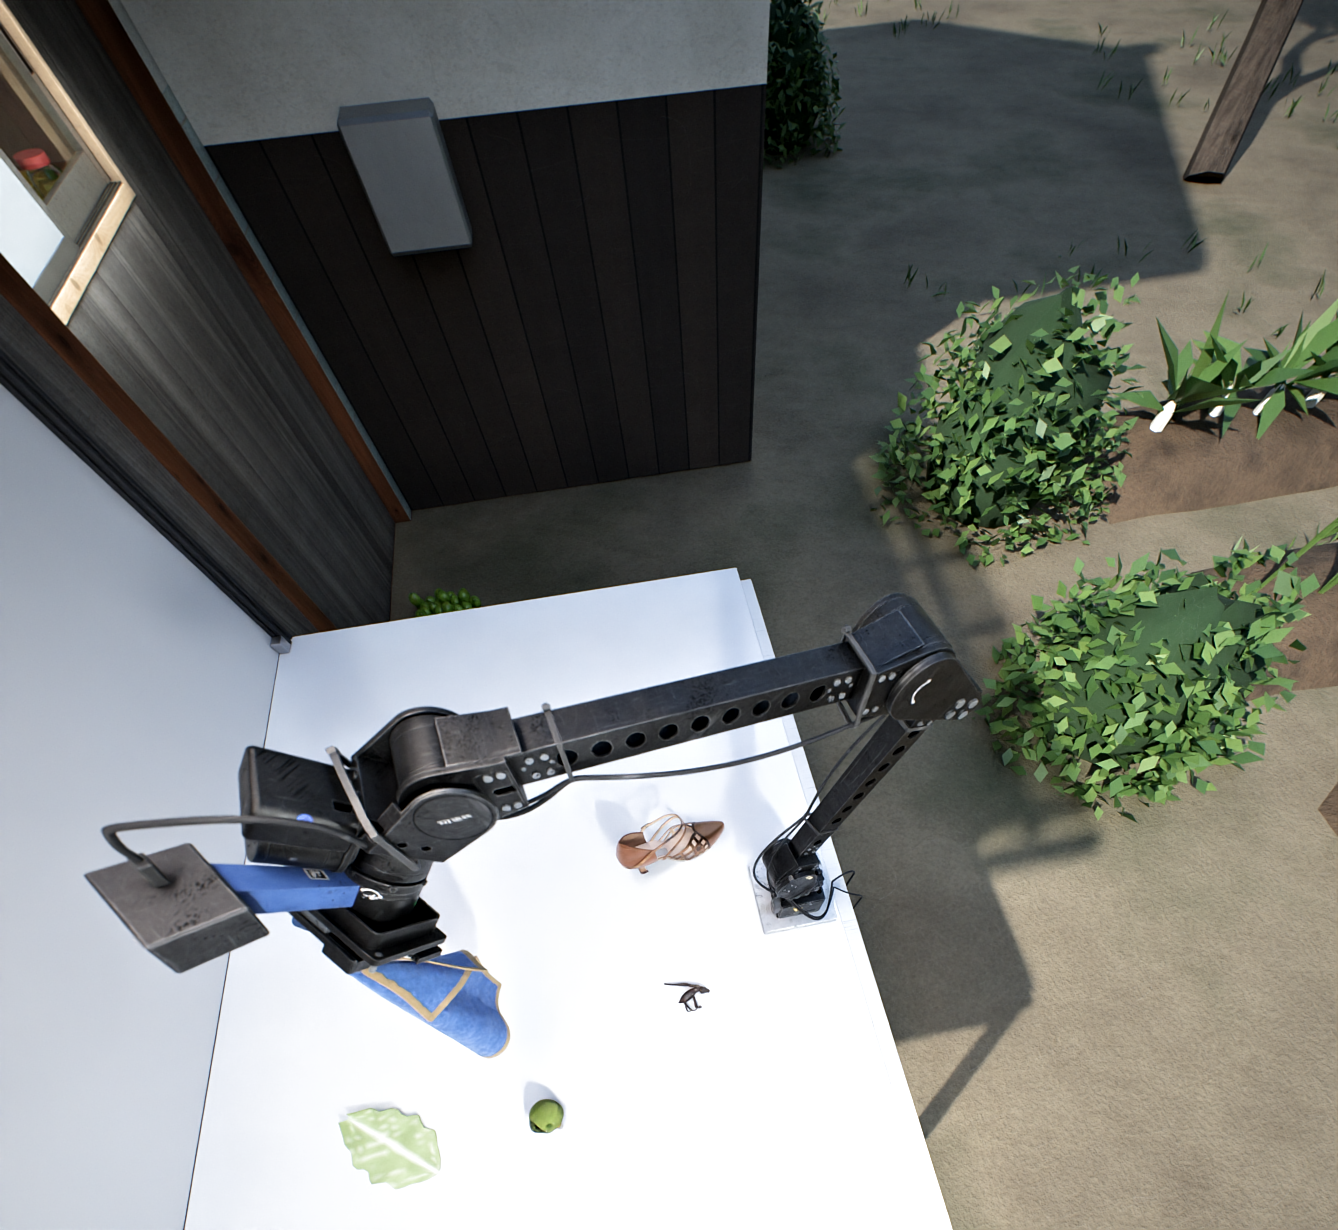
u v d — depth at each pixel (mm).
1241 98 3355
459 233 1678
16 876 638
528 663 1137
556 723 319
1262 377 2233
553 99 1552
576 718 323
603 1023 844
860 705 376
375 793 305
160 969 785
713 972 871
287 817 271
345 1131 778
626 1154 772
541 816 992
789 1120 784
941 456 2198
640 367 2174
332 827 289
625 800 1001
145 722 833
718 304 2040
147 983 763
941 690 392
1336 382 2179
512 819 991
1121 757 1808
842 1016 840
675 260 1907
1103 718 1687
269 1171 775
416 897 383
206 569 997
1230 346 2220
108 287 1204
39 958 645
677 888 930
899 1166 758
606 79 1538
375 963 355
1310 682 1981
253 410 1624
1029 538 2337
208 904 261
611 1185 758
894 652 356
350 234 1711
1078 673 1726
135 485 866
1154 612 1538
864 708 378
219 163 1544
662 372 2203
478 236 1766
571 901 925
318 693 1118
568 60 1498
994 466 2104
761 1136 777
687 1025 840
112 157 1283
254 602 1085
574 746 321
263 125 1501
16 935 628
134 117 1376
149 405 1252
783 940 889
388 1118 788
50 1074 635
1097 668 1656
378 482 2314
